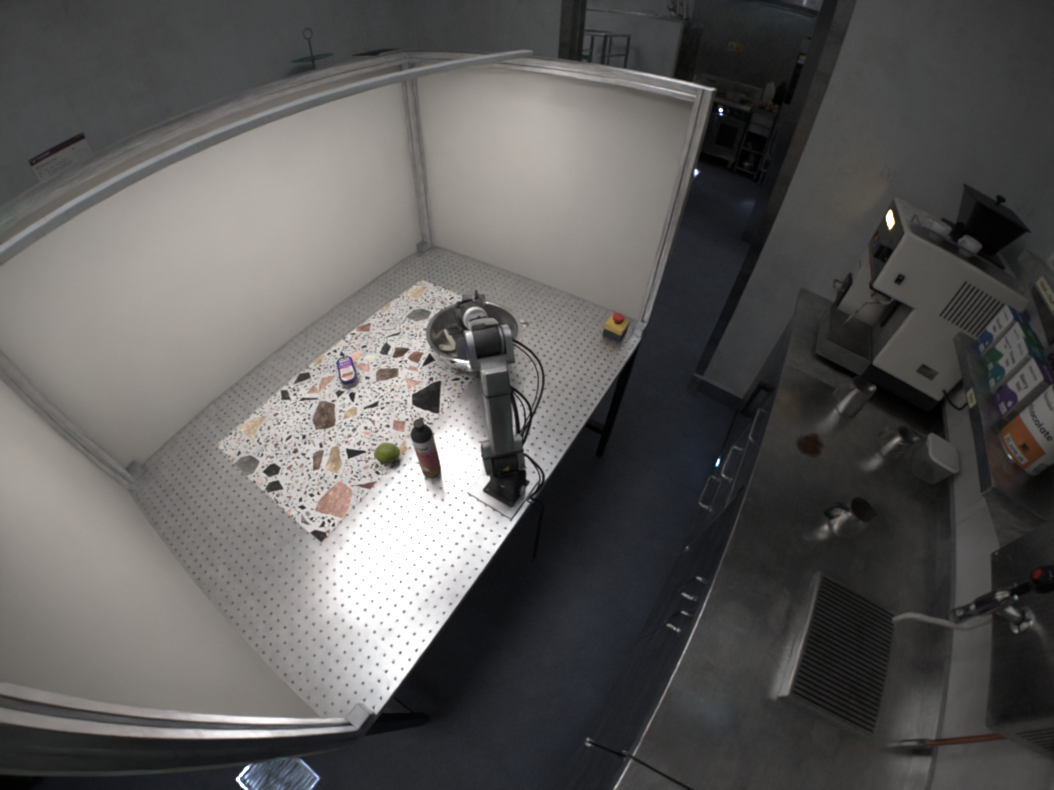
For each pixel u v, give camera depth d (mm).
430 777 1280
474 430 1193
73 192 633
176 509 995
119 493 911
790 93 3813
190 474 1065
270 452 1124
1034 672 348
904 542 938
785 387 1280
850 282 1366
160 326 974
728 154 4884
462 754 1338
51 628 280
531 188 1361
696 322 2887
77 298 743
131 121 1029
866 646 750
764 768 647
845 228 1403
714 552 1131
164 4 880
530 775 1299
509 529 1013
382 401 1249
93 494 713
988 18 637
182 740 272
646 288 1398
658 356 2648
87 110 885
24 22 567
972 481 903
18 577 286
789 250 1609
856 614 800
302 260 1307
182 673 450
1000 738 423
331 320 1485
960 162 980
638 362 2607
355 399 1252
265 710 561
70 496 584
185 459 1095
